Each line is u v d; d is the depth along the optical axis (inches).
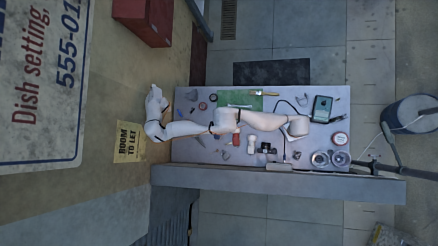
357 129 84.57
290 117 44.84
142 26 44.19
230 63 95.23
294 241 86.14
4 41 24.83
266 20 93.56
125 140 45.76
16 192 26.55
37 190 28.92
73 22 33.16
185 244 91.15
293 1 92.01
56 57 30.78
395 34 84.40
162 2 48.25
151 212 56.49
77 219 35.08
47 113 29.82
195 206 94.08
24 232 27.57
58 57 31.06
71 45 32.97
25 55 26.96
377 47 85.10
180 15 69.82
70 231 33.92
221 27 96.97
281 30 92.16
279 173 49.96
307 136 58.38
